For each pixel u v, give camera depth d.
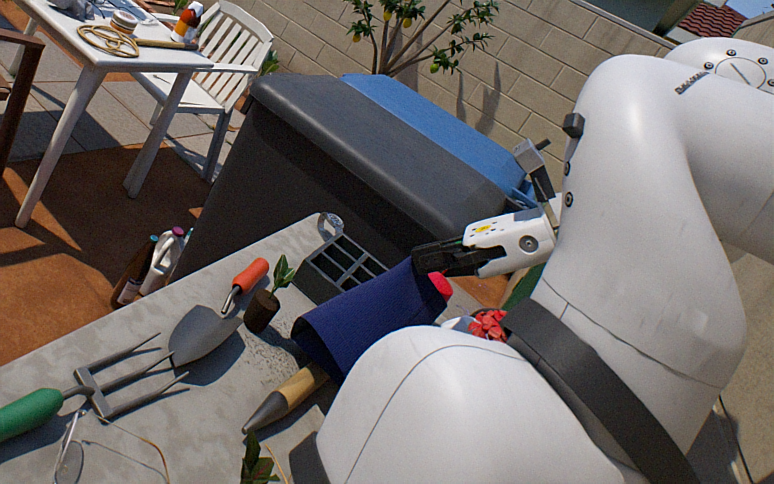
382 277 0.800
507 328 0.346
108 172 2.729
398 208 1.357
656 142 0.293
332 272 1.068
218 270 0.973
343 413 0.302
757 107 0.309
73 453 0.588
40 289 1.910
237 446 0.686
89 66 1.990
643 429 0.264
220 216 1.658
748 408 0.556
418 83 4.627
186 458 0.641
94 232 2.295
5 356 1.635
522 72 4.235
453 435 0.252
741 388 0.589
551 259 0.321
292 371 0.842
